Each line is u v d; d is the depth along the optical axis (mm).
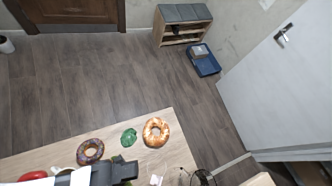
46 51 1773
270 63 1463
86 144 673
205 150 1743
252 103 1693
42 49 1772
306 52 1219
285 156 1531
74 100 1612
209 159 1710
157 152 760
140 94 1835
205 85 2176
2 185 321
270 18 1586
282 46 1358
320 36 1141
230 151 1822
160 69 2088
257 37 1731
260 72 1560
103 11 1846
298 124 1333
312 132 1258
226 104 2066
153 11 2082
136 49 2129
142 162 724
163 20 1906
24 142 1370
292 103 1347
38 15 1671
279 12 1512
